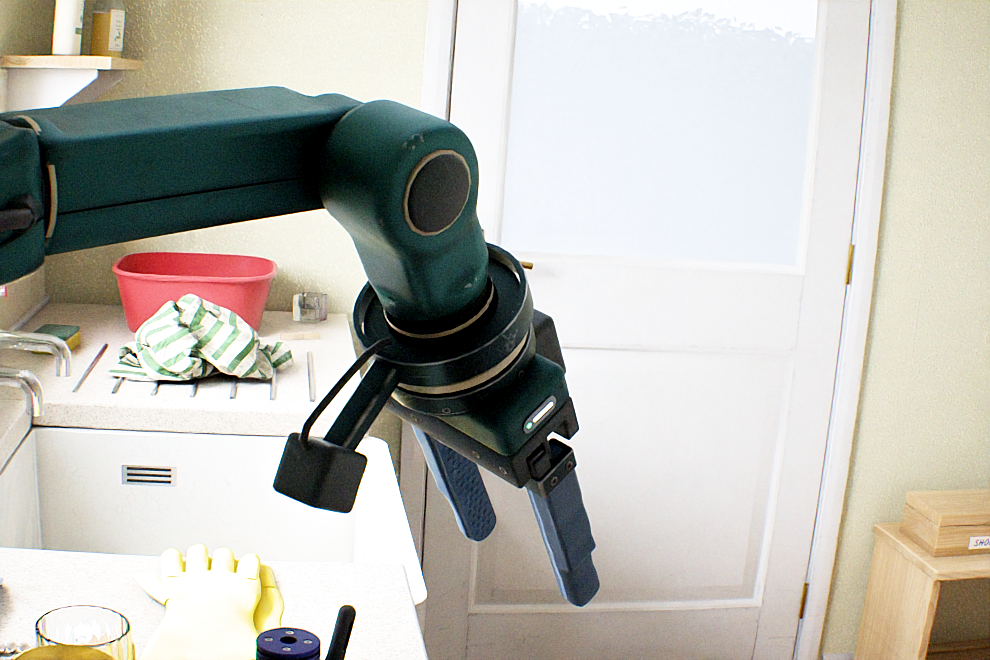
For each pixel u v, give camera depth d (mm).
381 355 460
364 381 461
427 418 512
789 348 2663
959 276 2707
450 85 2419
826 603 2792
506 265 490
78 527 1662
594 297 2559
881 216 2642
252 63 2339
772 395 2684
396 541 1350
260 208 422
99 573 1081
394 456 2545
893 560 2670
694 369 2636
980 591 2892
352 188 415
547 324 510
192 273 2328
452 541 2606
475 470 588
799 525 2753
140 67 2238
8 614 967
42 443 1632
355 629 1027
